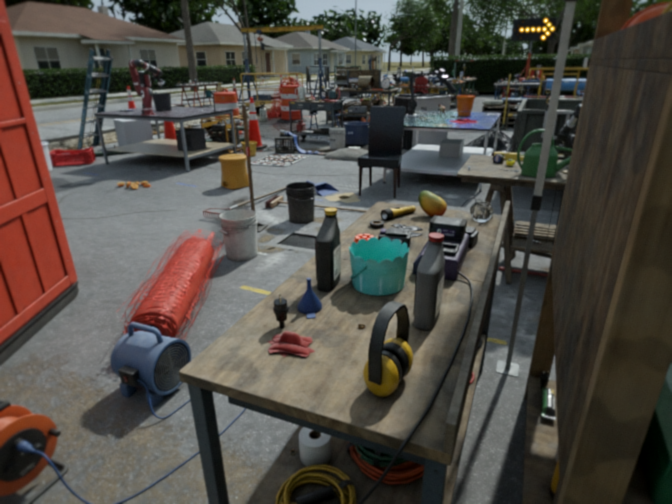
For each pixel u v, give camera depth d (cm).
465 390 90.6
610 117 98.0
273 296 137.3
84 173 675.9
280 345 110.8
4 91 248.6
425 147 723.3
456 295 136.8
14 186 254.1
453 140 664.4
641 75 74.1
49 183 284.5
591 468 78.4
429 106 803.2
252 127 847.3
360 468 152.4
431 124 570.5
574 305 106.4
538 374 210.5
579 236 116.5
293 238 426.0
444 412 91.5
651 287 63.9
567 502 83.0
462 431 168.3
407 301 133.7
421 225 195.1
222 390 100.5
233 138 768.7
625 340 68.1
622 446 74.7
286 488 141.3
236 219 385.4
